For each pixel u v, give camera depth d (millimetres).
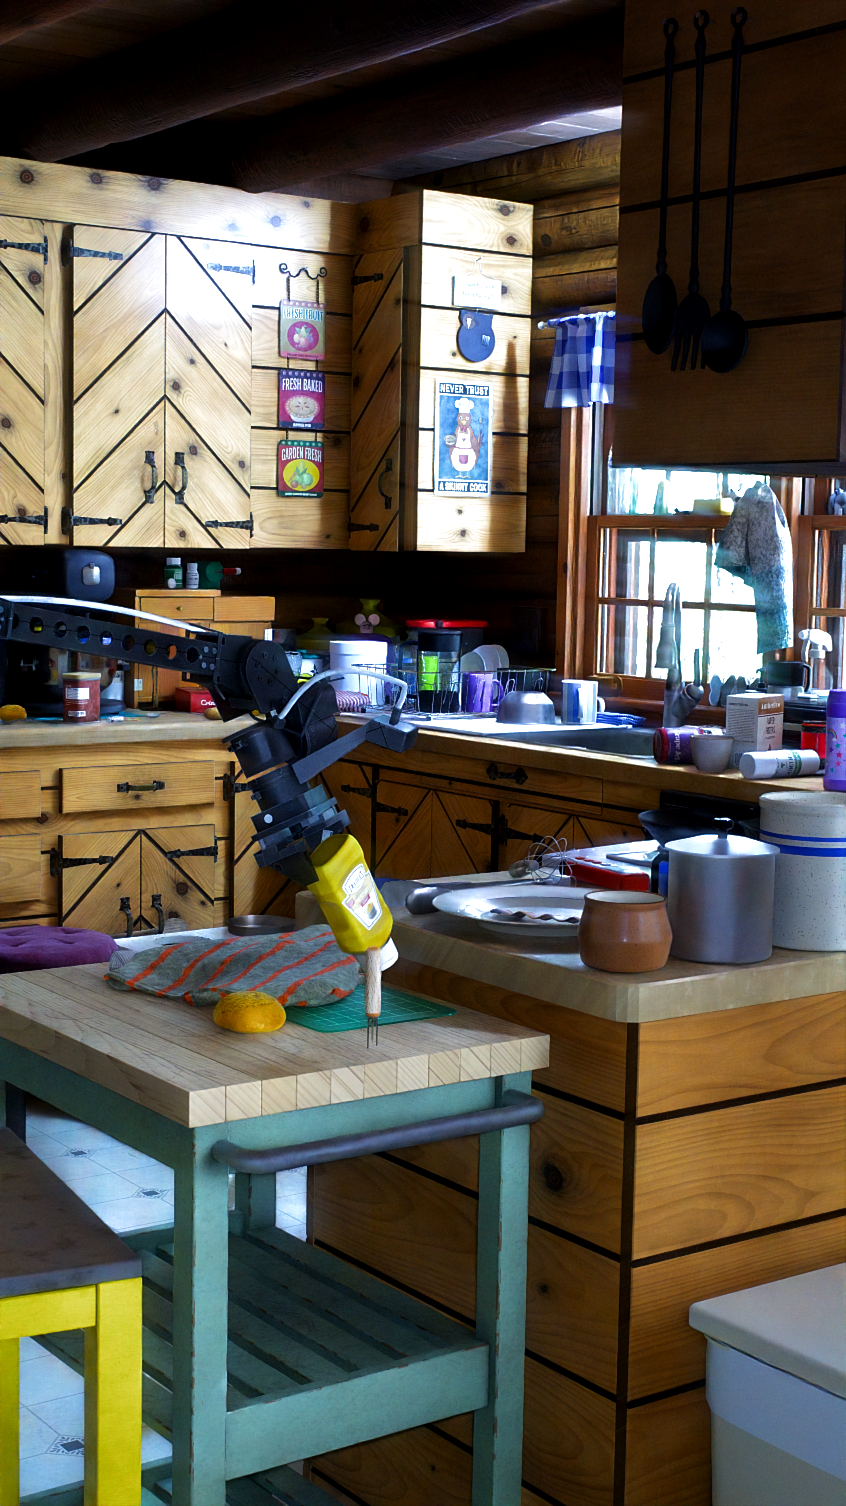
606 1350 2197
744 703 4197
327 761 2112
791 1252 2297
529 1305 2303
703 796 4106
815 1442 1975
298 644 5765
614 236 5251
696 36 2421
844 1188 2339
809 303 2295
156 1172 4442
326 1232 2641
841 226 2252
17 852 4831
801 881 2308
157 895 5053
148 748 5029
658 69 2477
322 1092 1992
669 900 2274
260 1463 2020
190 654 2073
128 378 5152
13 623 5448
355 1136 1964
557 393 5296
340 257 5507
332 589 6042
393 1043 2103
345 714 5333
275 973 2277
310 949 2349
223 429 5324
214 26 4114
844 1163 2335
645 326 2488
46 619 1916
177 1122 1951
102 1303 1721
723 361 2385
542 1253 2279
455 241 5327
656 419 2507
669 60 2432
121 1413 1739
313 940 2384
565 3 4026
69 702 4960
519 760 4604
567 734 5239
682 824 2930
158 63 4294
